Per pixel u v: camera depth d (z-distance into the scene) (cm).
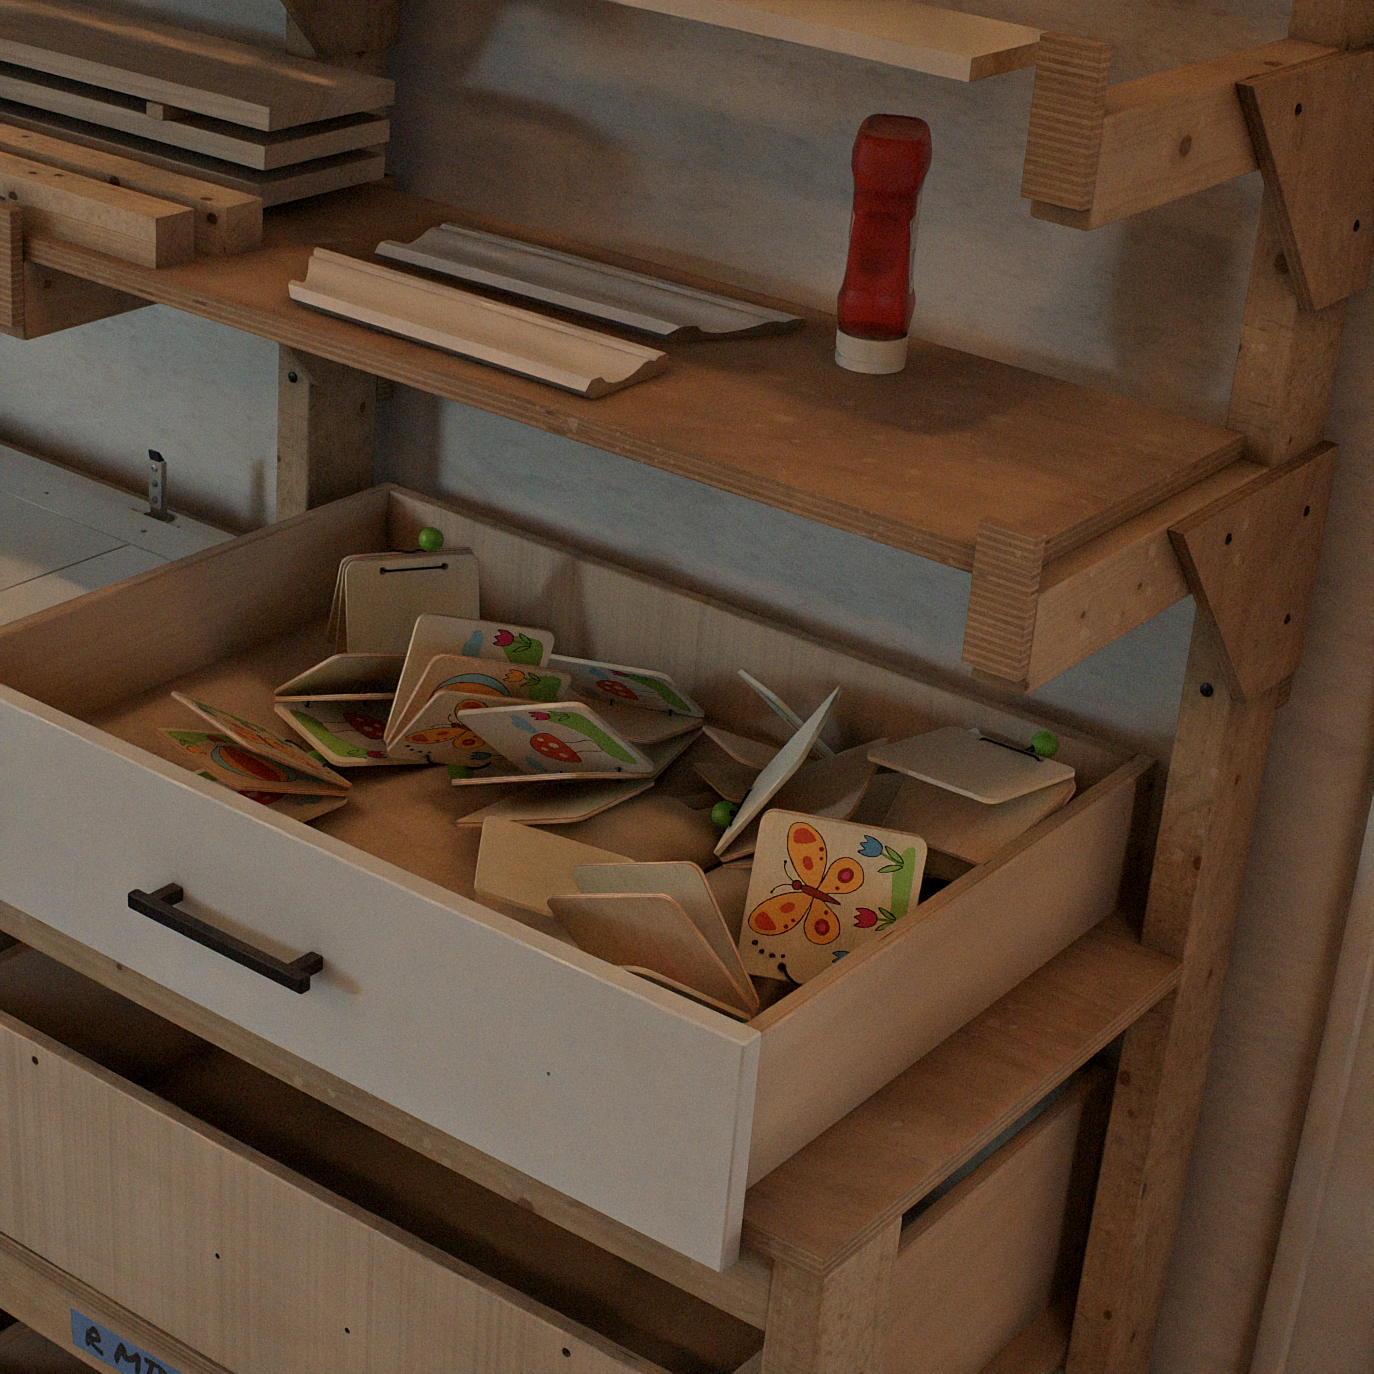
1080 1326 212.7
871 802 193.1
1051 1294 218.2
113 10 247.5
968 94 197.8
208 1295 201.8
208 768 196.1
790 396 180.0
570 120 220.1
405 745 202.6
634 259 205.7
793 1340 165.8
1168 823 193.7
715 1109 159.7
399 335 184.5
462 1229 218.7
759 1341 208.8
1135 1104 203.0
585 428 173.6
